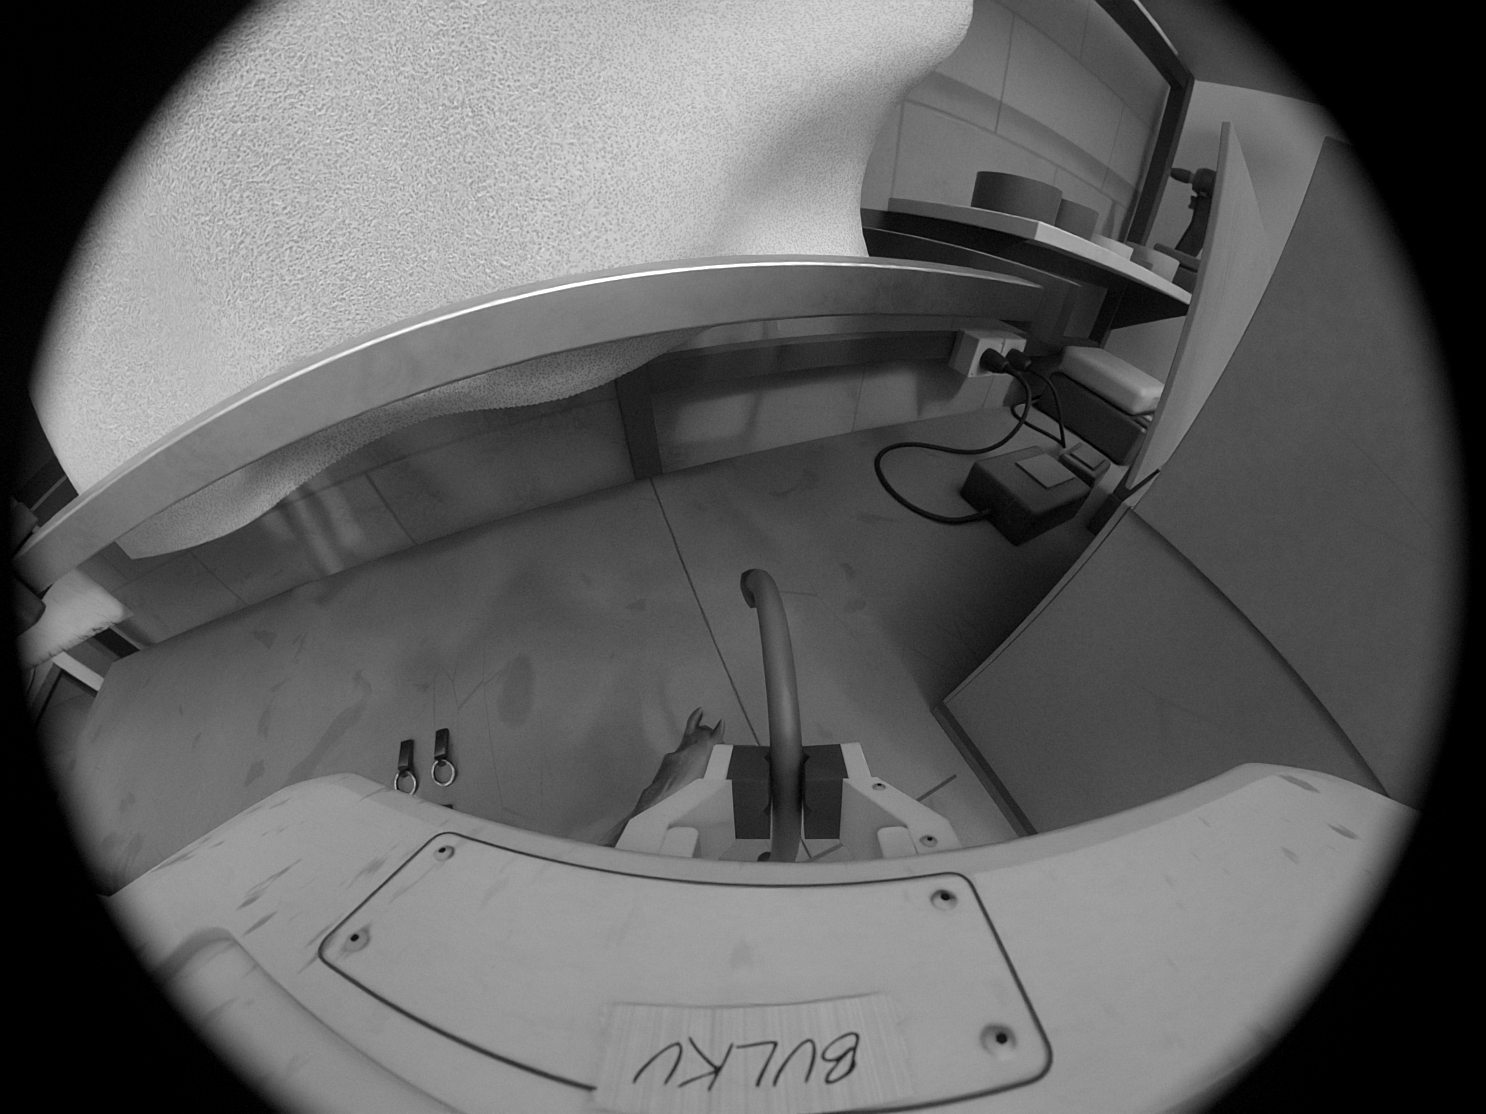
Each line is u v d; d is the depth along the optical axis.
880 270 0.141
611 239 0.117
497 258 0.112
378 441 0.393
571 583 0.412
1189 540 0.104
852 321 0.553
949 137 0.369
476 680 0.328
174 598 0.319
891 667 0.346
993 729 0.243
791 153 0.130
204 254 0.053
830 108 0.112
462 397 0.153
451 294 0.120
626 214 0.114
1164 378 0.676
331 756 0.253
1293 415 0.056
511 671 0.337
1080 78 0.301
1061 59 0.278
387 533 0.480
